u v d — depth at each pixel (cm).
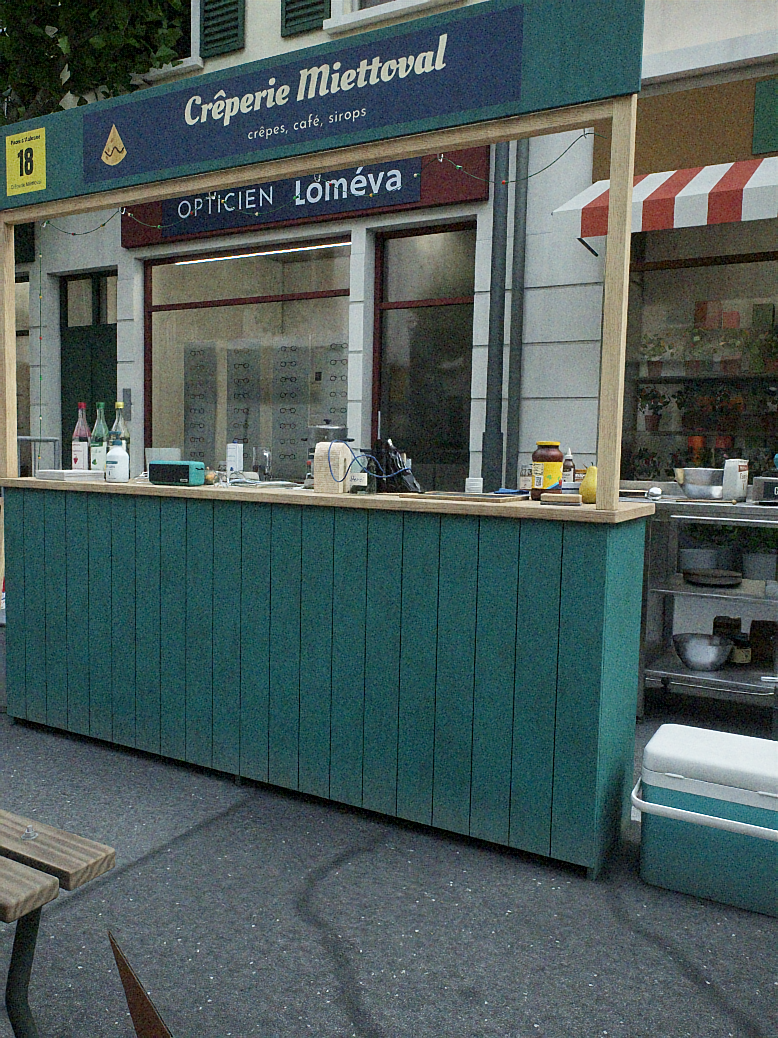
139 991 92.6
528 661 209.6
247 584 251.7
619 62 188.3
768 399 661.0
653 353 691.0
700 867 199.3
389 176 735.6
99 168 268.3
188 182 252.8
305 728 244.5
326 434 428.8
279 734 249.3
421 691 225.0
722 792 195.3
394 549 226.3
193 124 248.6
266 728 251.6
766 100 588.2
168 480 272.3
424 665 224.0
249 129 238.8
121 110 262.2
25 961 127.3
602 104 192.1
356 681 234.9
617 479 197.7
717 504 309.8
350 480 238.0
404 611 226.0
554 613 205.5
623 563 213.2
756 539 539.8
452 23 207.1
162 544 267.5
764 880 192.5
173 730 270.2
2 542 354.3
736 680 315.2
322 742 241.9
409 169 725.7
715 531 561.4
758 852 192.6
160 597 269.8
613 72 189.1
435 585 221.0
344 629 235.8
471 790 219.6
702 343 692.1
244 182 244.3
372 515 229.0
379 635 230.3
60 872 118.9
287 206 789.7
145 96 257.1
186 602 264.1
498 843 216.7
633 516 211.0
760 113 590.6
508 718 213.2
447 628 220.0
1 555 354.2
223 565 255.8
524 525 207.9
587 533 200.3
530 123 200.5
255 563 249.7
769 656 345.6
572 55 193.3
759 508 301.5
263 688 251.2
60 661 294.7
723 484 328.9
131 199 264.4
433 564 220.9
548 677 207.3
